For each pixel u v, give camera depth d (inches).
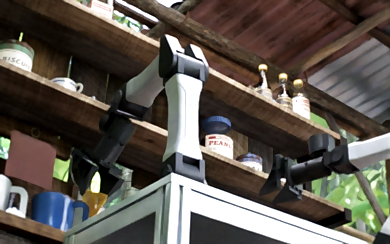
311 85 132.98
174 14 115.49
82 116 83.86
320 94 133.77
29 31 89.77
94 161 70.59
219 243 55.39
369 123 141.48
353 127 151.52
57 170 223.89
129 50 92.74
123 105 69.90
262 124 107.48
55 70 91.64
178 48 63.25
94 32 89.67
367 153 75.82
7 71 76.30
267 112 104.53
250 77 136.38
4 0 84.55
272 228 50.42
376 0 120.55
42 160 82.36
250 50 132.03
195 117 59.93
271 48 131.94
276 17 124.56
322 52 127.34
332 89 142.41
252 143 111.08
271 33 128.45
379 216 137.23
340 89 141.65
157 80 66.58
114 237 51.03
